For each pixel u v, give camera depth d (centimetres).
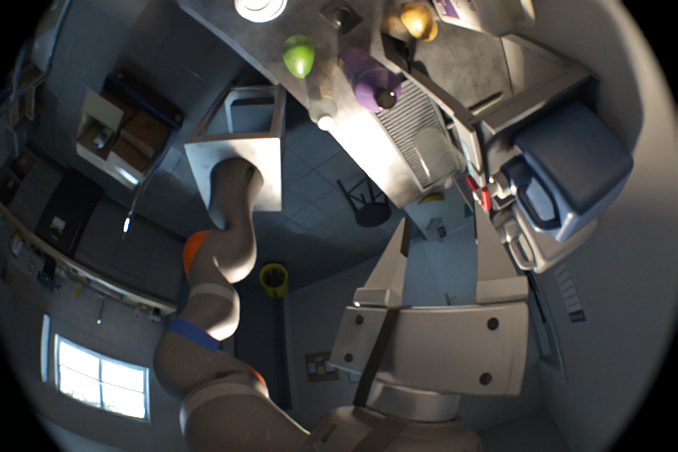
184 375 25.1
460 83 50.1
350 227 258.8
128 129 83.6
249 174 82.9
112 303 148.7
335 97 52.4
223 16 30.5
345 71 37.5
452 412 7.2
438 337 9.5
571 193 19.3
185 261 54.6
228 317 43.9
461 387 7.0
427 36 35.4
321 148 168.8
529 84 39.9
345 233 267.2
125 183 94.6
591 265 39.0
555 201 22.8
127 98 84.7
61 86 50.7
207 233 62.1
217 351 34.2
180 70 97.5
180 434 124.7
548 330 265.7
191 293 44.5
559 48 19.4
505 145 31.8
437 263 244.8
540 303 279.4
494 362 6.7
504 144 31.6
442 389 7.6
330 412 9.3
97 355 106.2
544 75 30.9
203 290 44.4
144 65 84.0
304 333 342.3
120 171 87.3
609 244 27.5
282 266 292.8
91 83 70.0
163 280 178.4
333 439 6.6
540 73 32.0
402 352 10.3
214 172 81.1
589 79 14.8
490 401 146.2
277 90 113.1
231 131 128.4
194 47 89.0
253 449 12.1
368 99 32.3
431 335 9.8
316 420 250.3
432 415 6.9
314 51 41.9
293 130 152.5
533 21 15.1
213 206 71.4
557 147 22.3
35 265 66.1
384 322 12.0
